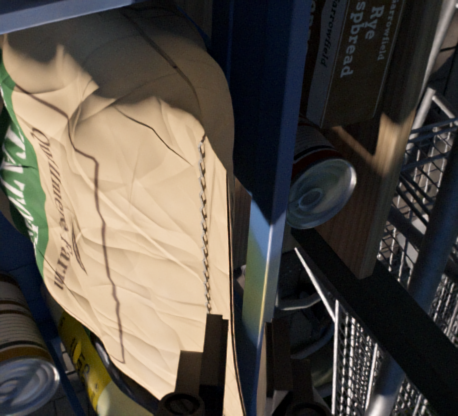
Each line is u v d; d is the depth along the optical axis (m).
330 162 0.677
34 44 0.374
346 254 0.799
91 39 0.352
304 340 2.715
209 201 0.303
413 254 1.627
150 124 0.321
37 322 0.768
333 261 0.824
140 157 0.329
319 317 2.420
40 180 0.428
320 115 0.615
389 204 0.734
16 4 0.315
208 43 0.493
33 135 0.393
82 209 0.369
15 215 0.487
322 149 0.680
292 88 0.415
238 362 0.603
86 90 0.344
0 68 0.402
